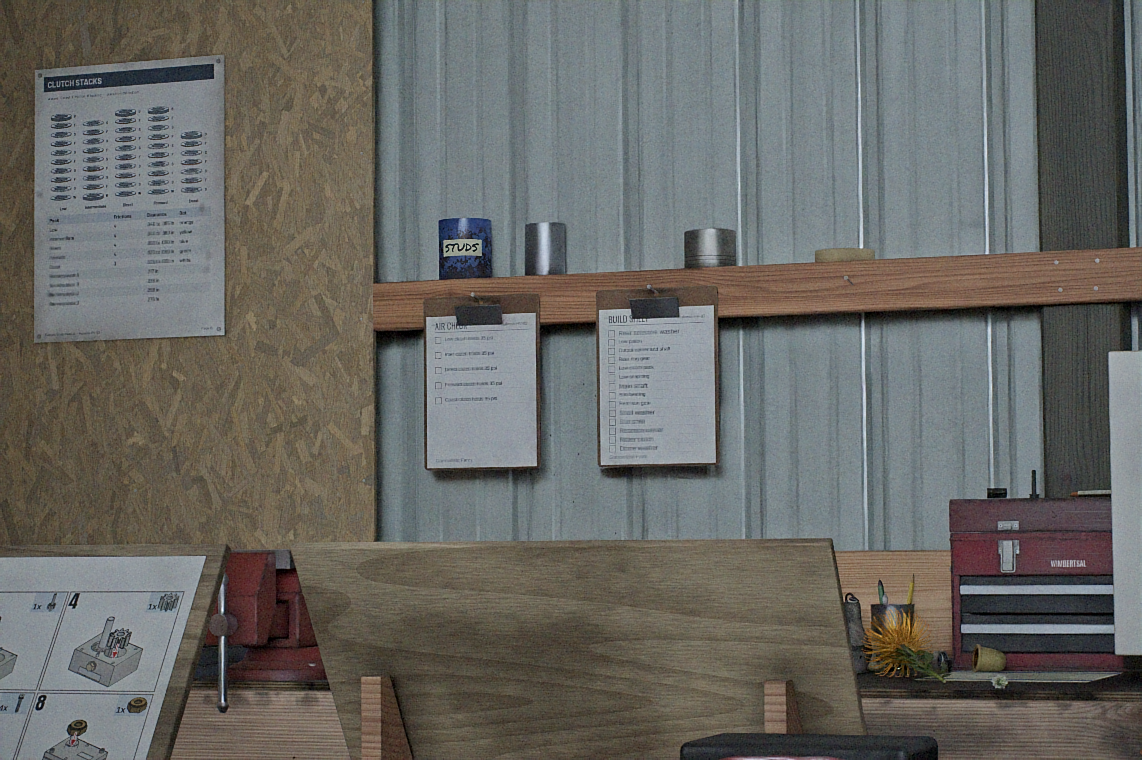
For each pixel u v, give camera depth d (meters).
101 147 5.133
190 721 4.133
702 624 2.038
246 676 4.111
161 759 1.905
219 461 5.010
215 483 5.010
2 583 2.051
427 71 5.052
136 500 5.068
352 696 2.182
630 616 2.055
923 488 4.668
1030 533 4.201
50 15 5.195
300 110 4.989
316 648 4.153
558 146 4.948
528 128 4.972
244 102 5.032
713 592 2.020
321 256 4.957
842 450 4.723
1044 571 4.190
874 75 4.759
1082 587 4.149
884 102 4.731
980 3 4.681
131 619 1.989
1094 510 4.167
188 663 1.949
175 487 5.040
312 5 4.992
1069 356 4.489
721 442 4.804
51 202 5.166
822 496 4.732
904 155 4.712
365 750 2.130
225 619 3.974
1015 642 4.201
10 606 2.034
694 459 4.667
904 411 4.687
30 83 5.203
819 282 4.612
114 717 1.940
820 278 4.612
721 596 2.020
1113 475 1.732
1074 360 4.486
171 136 5.079
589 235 4.919
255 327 4.998
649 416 4.701
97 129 5.138
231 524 4.993
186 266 5.052
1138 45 4.578
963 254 4.665
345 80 4.959
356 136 4.945
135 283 5.090
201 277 5.040
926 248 4.689
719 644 2.043
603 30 4.929
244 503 4.986
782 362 4.772
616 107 4.911
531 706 2.130
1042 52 4.534
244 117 5.030
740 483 4.790
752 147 4.833
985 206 4.660
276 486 4.964
